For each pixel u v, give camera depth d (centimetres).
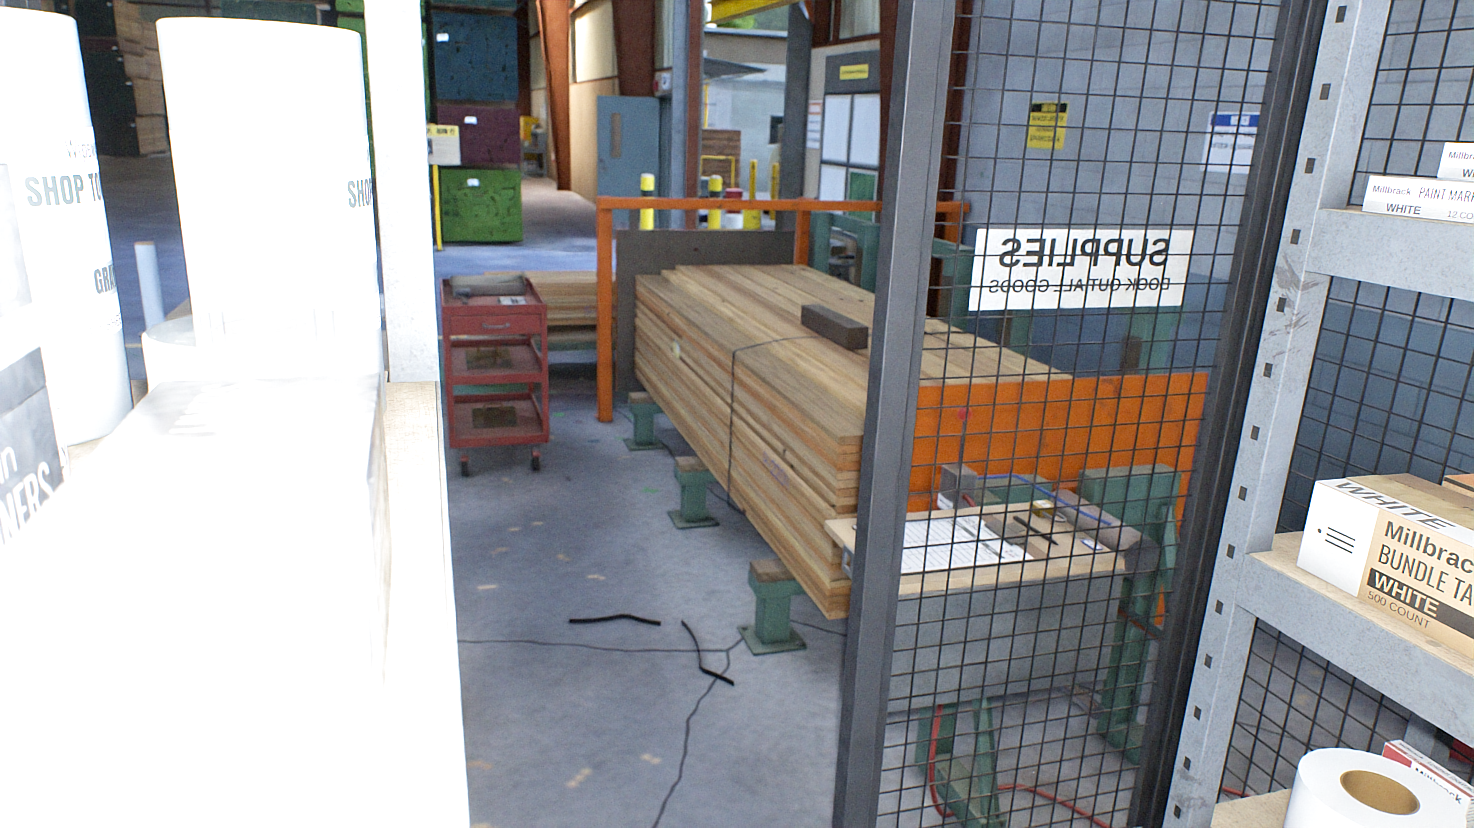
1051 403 273.9
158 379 48.4
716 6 655.6
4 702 20.4
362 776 28.2
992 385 266.4
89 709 20.3
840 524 196.4
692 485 447.7
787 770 283.7
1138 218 476.7
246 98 58.6
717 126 2474.4
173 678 21.5
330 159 62.2
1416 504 102.3
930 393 261.4
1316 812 114.5
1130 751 292.2
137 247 495.6
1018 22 563.5
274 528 29.2
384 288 77.8
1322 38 101.1
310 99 60.4
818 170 862.1
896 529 162.7
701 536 440.0
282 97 59.3
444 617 43.4
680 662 337.7
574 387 671.0
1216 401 174.9
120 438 36.4
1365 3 97.0
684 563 412.7
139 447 35.5
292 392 42.9
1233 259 169.3
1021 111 565.2
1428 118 140.1
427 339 79.9
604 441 562.7
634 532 441.5
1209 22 427.5
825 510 304.8
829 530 195.7
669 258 574.6
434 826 30.7
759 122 2502.5
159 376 48.2
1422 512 100.2
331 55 61.0
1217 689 119.9
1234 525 115.7
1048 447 278.1
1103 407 279.6
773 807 268.2
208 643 25.7
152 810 17.5
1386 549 100.5
